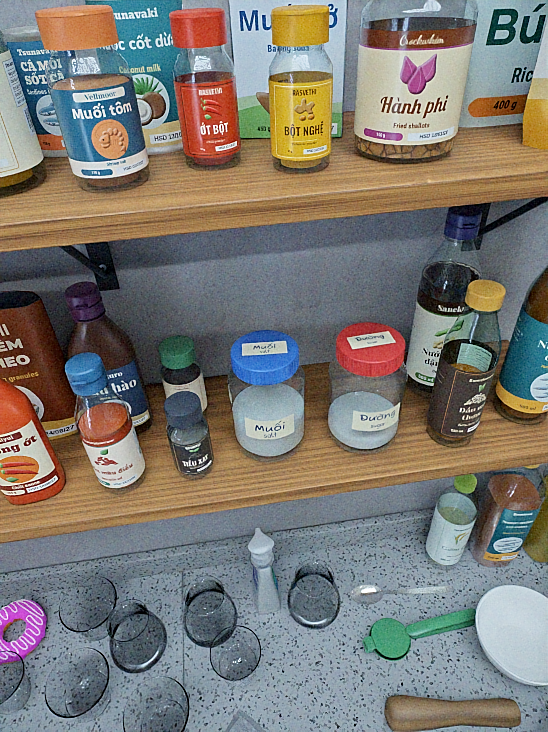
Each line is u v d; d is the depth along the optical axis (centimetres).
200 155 37.4
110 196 35.2
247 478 55.7
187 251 57.8
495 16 38.5
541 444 57.6
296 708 78.4
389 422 54.6
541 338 52.4
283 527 95.7
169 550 93.5
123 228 33.6
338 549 98.7
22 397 48.4
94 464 52.0
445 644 84.6
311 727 76.4
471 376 50.7
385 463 56.5
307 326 66.9
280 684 81.1
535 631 83.7
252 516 92.1
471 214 50.5
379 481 55.5
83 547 90.6
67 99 31.7
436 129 35.9
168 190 35.6
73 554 91.5
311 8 31.2
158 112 40.3
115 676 83.0
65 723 78.2
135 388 57.3
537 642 82.8
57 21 29.4
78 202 34.6
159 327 63.7
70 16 29.2
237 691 80.6
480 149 39.5
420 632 82.7
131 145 34.4
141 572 94.8
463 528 85.3
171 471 56.9
